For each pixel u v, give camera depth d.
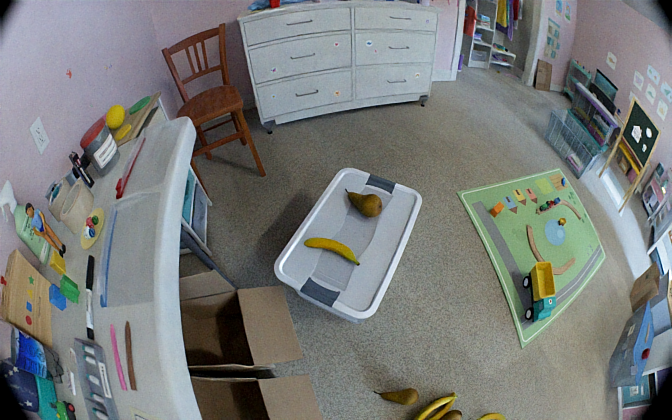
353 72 1.411
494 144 1.475
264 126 1.530
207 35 0.969
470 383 0.623
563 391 0.368
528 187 1.210
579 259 0.837
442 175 1.299
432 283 0.929
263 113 1.455
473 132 1.555
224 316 0.858
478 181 1.263
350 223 0.830
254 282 0.967
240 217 1.179
